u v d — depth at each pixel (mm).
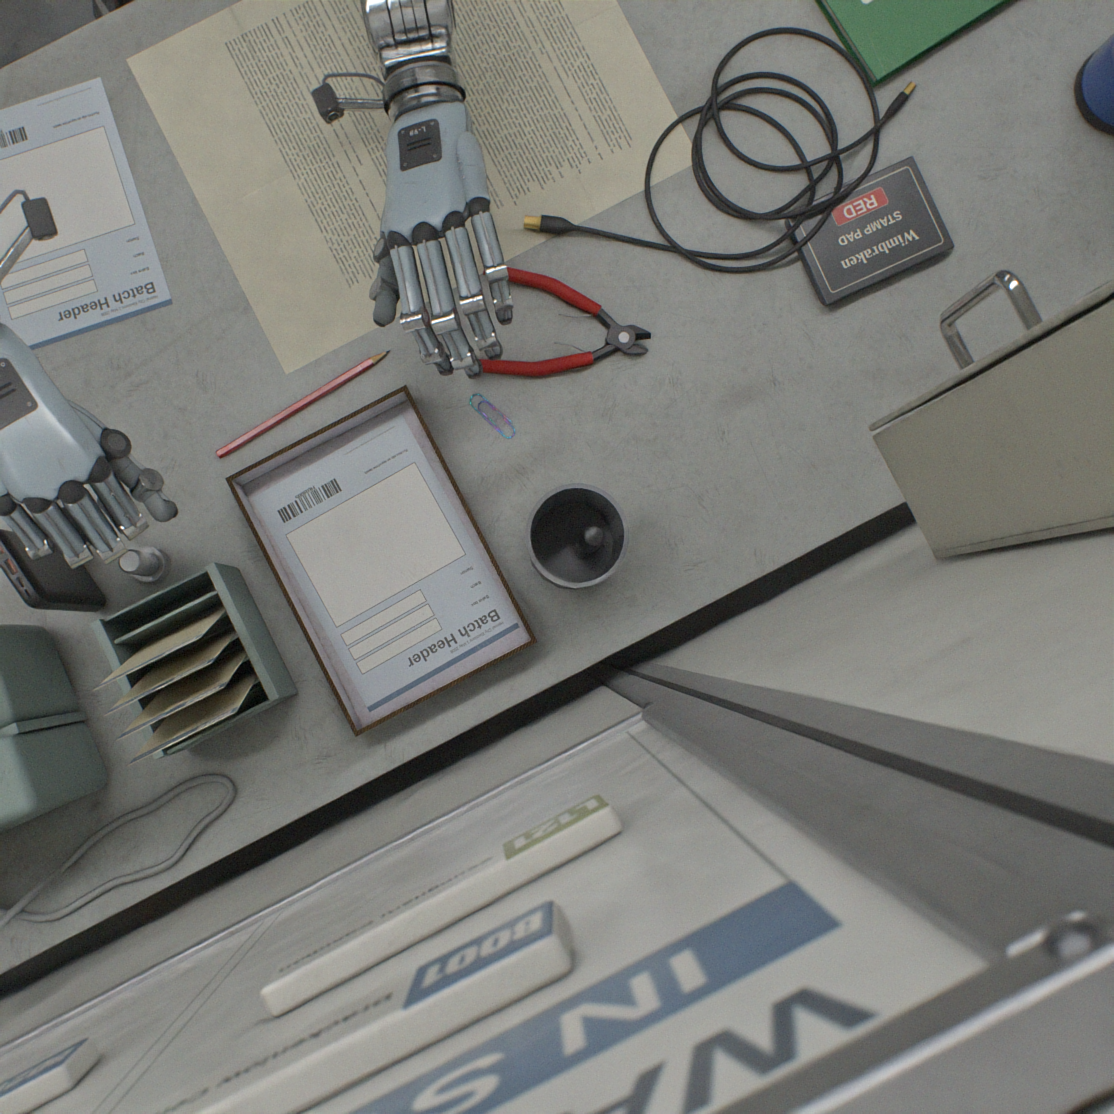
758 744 422
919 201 1034
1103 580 417
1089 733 264
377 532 1038
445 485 1040
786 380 1047
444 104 931
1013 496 564
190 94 1056
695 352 1048
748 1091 148
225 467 1045
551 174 1053
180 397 1047
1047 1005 129
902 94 1047
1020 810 225
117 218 1052
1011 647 388
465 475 1044
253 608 1019
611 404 1046
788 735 410
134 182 1054
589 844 335
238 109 1056
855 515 1042
